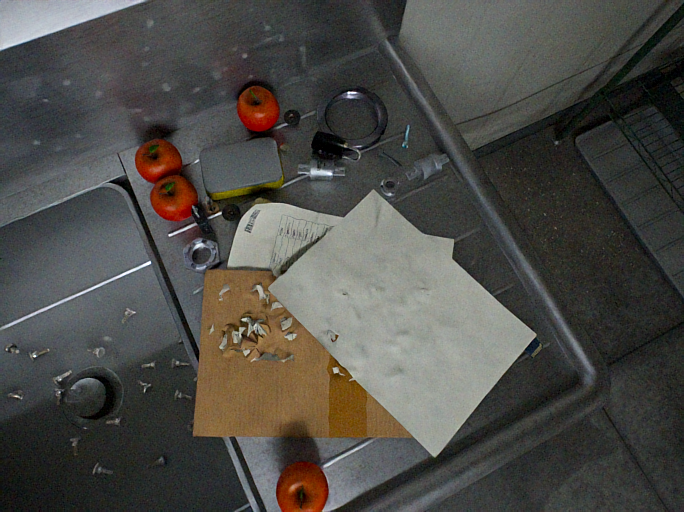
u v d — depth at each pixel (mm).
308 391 572
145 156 607
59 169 641
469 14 851
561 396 583
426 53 903
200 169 665
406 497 535
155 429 858
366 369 587
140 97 591
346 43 684
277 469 557
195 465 843
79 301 920
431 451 561
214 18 534
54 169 636
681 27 1446
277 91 705
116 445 848
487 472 549
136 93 581
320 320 599
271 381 581
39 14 449
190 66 583
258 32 584
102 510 817
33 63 479
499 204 641
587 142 1717
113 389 875
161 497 826
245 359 588
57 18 455
